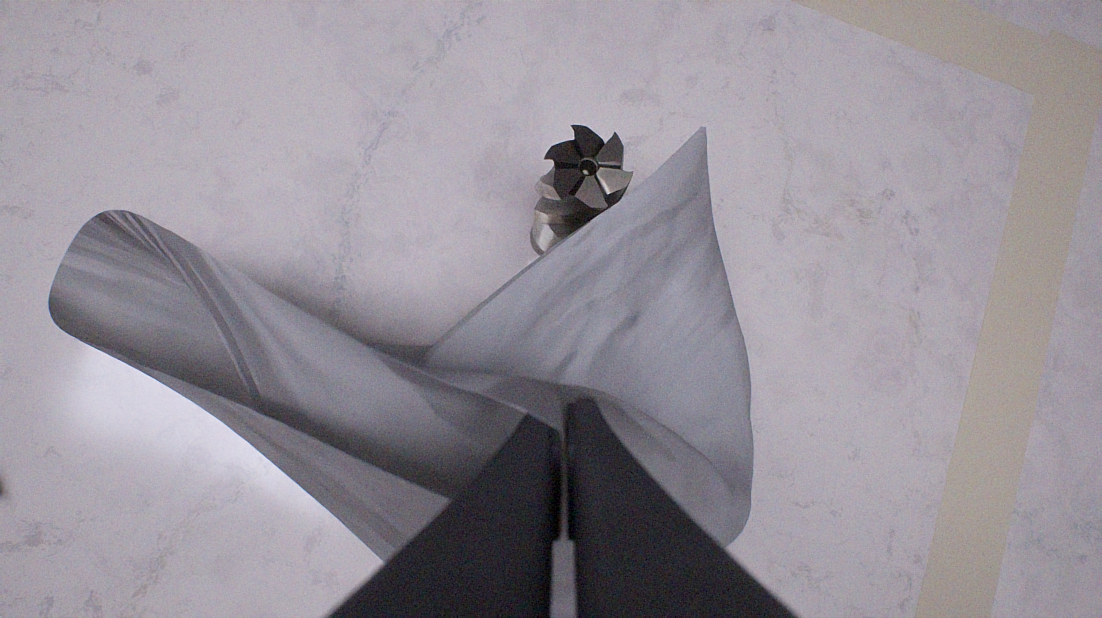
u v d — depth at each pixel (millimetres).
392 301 387
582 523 89
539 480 98
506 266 397
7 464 354
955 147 438
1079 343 427
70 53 388
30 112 381
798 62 435
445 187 399
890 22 446
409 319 386
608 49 423
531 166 407
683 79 425
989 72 448
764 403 401
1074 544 408
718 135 422
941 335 419
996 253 430
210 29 398
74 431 360
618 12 427
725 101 426
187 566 356
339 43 405
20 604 346
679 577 76
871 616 390
